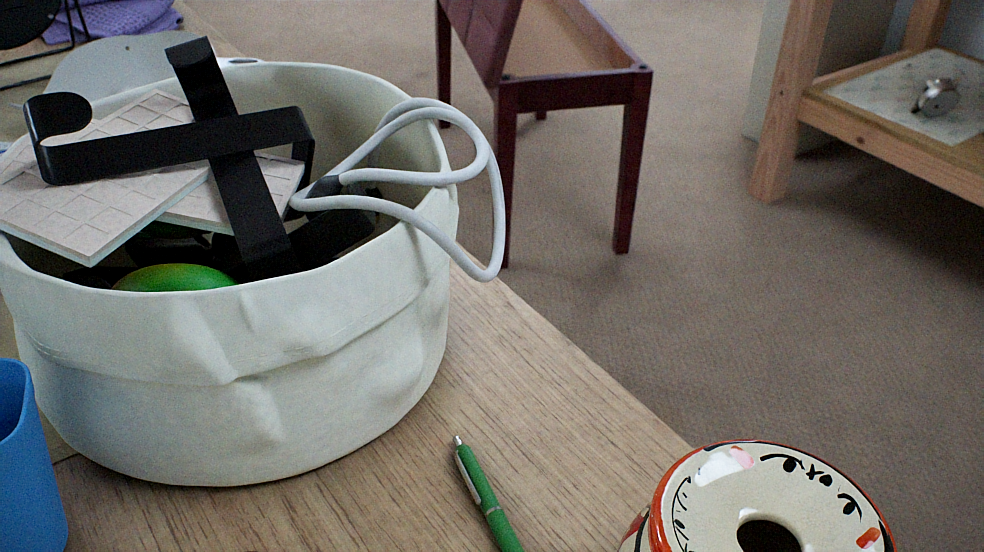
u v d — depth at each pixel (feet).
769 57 7.533
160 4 3.292
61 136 1.648
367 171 1.504
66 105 1.411
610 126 8.201
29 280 1.343
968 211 7.090
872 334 5.821
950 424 5.167
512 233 6.723
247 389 1.398
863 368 5.550
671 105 8.586
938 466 4.904
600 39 6.372
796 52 6.403
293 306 1.351
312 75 1.920
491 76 5.376
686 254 6.534
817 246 6.648
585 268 6.370
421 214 1.485
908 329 5.870
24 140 1.612
